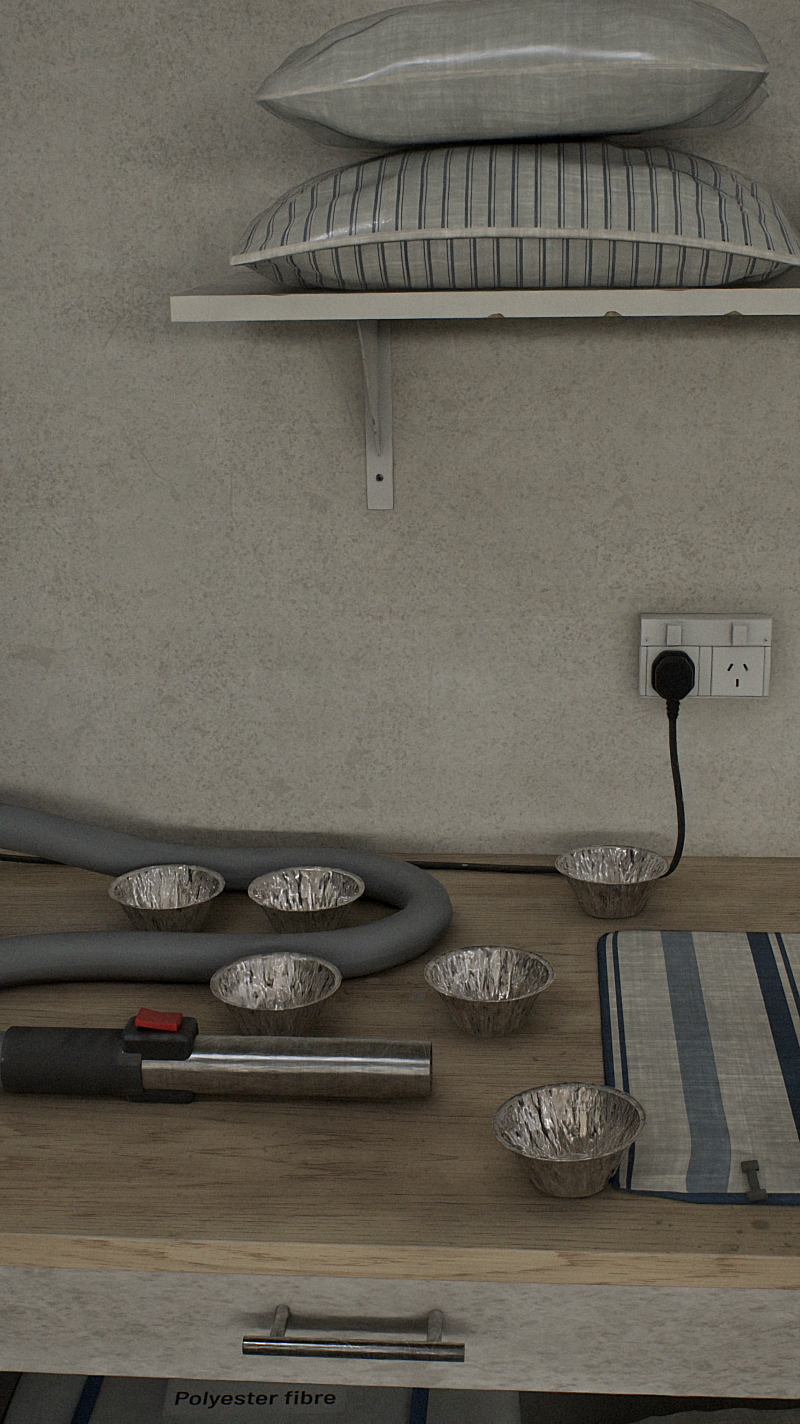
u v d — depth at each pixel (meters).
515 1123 1.165
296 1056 1.237
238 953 1.418
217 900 1.603
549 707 1.653
